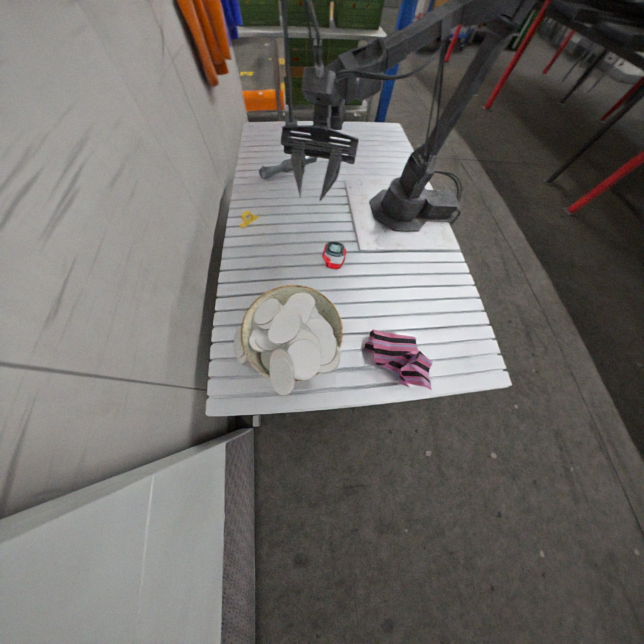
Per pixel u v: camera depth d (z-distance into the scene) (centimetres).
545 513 99.3
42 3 29.1
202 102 88.1
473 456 109.5
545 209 191.3
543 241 174.0
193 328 77.0
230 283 57.2
